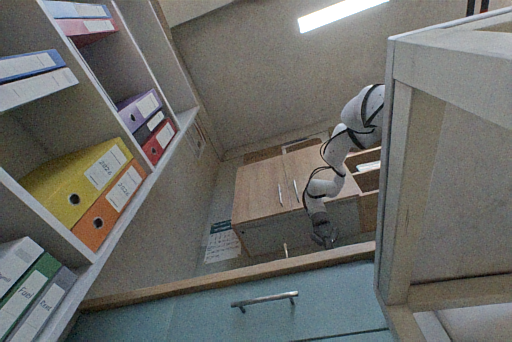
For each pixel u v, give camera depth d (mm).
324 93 2332
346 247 627
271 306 588
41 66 542
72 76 618
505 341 421
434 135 234
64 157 731
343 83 2280
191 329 607
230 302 632
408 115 225
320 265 630
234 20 2006
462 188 313
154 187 1361
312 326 523
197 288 691
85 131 748
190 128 2095
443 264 399
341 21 2006
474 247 376
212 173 2323
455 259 392
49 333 408
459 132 269
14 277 393
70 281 476
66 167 626
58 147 779
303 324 532
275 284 631
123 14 1193
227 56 2157
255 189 1514
